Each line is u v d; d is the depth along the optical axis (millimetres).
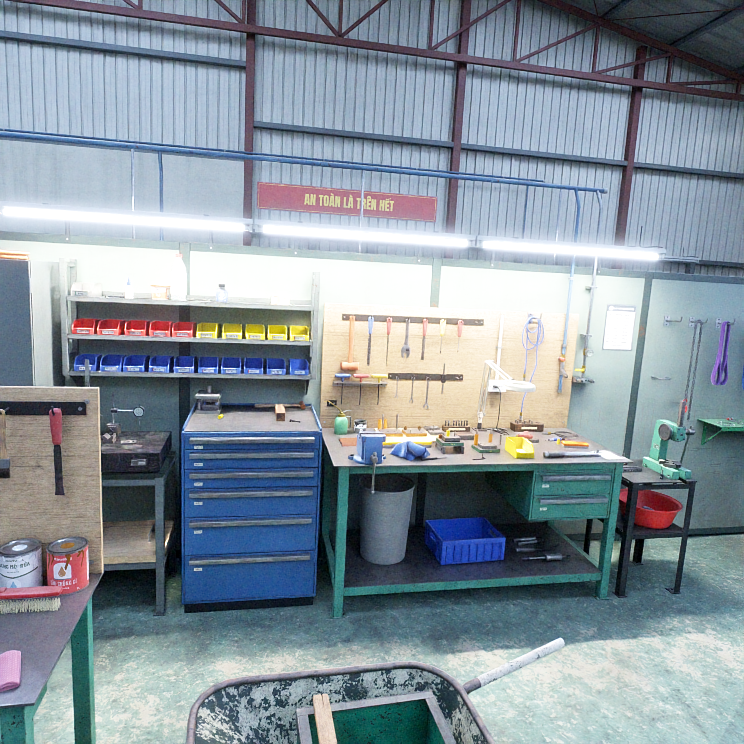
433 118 7197
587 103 7568
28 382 2761
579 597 3345
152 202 6616
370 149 7106
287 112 6843
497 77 7273
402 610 3117
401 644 2824
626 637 2980
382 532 3213
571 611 3194
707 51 7526
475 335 3637
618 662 2774
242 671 2572
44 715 2259
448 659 2730
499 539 3347
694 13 6578
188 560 2911
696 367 3947
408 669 1824
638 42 7567
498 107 7339
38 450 1637
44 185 6367
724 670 2755
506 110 7378
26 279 2686
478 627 2999
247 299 3337
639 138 7813
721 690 2613
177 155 6588
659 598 3380
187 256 3238
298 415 3249
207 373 3167
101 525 1712
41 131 6364
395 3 6884
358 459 2906
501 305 3666
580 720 2386
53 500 1668
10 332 2710
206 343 3339
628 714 2434
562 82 7461
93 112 6449
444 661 2714
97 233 6554
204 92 6629
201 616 2965
